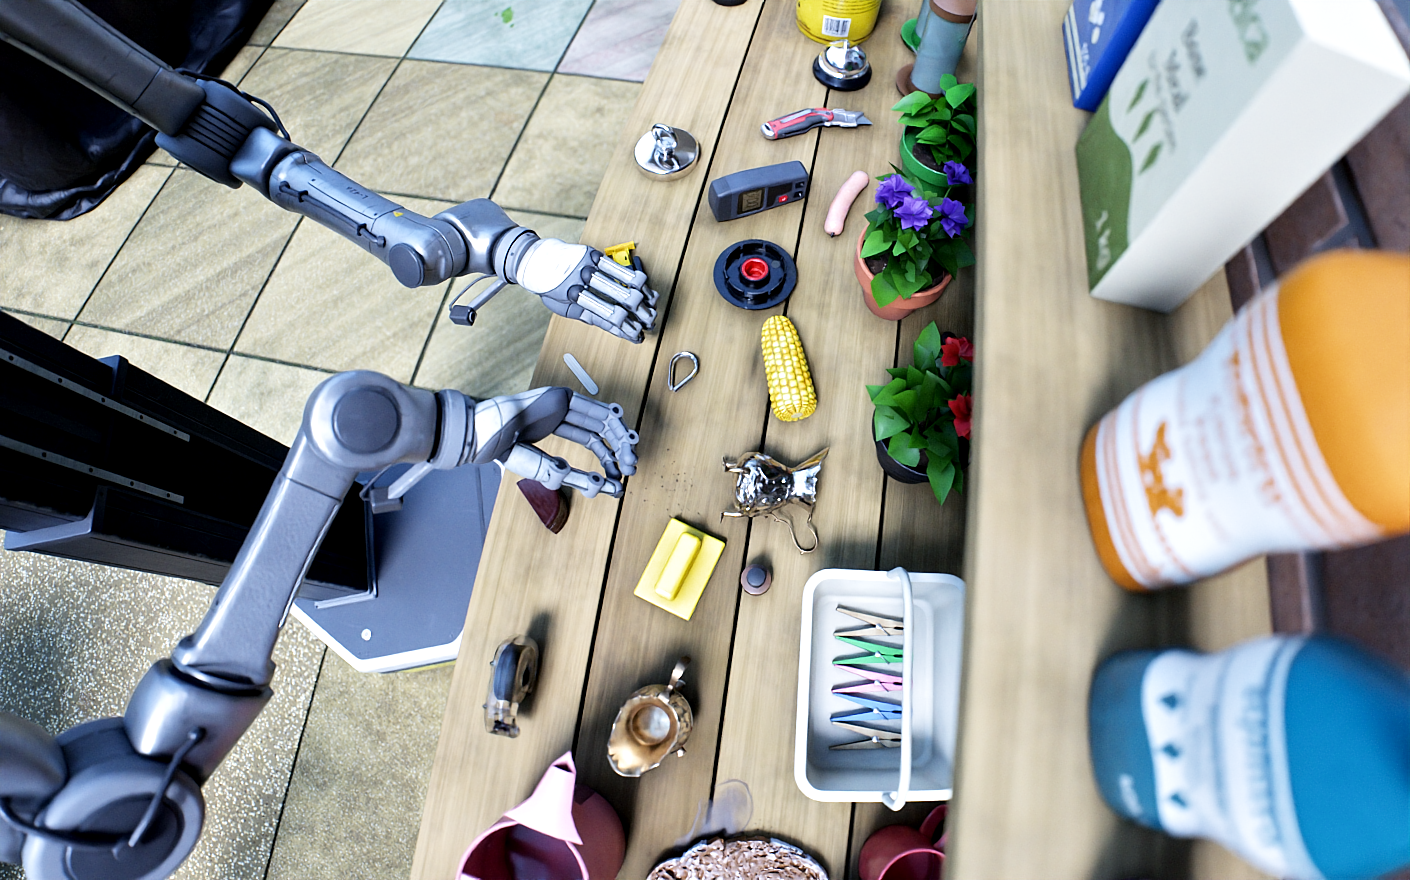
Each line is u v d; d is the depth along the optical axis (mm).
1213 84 257
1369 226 281
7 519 483
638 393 734
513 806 536
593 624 624
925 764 612
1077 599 293
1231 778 174
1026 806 251
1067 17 465
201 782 349
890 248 685
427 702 1264
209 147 562
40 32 391
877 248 679
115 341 1426
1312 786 147
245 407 1438
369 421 407
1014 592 290
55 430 520
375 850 1114
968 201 932
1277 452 186
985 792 251
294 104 1854
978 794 250
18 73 1318
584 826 467
